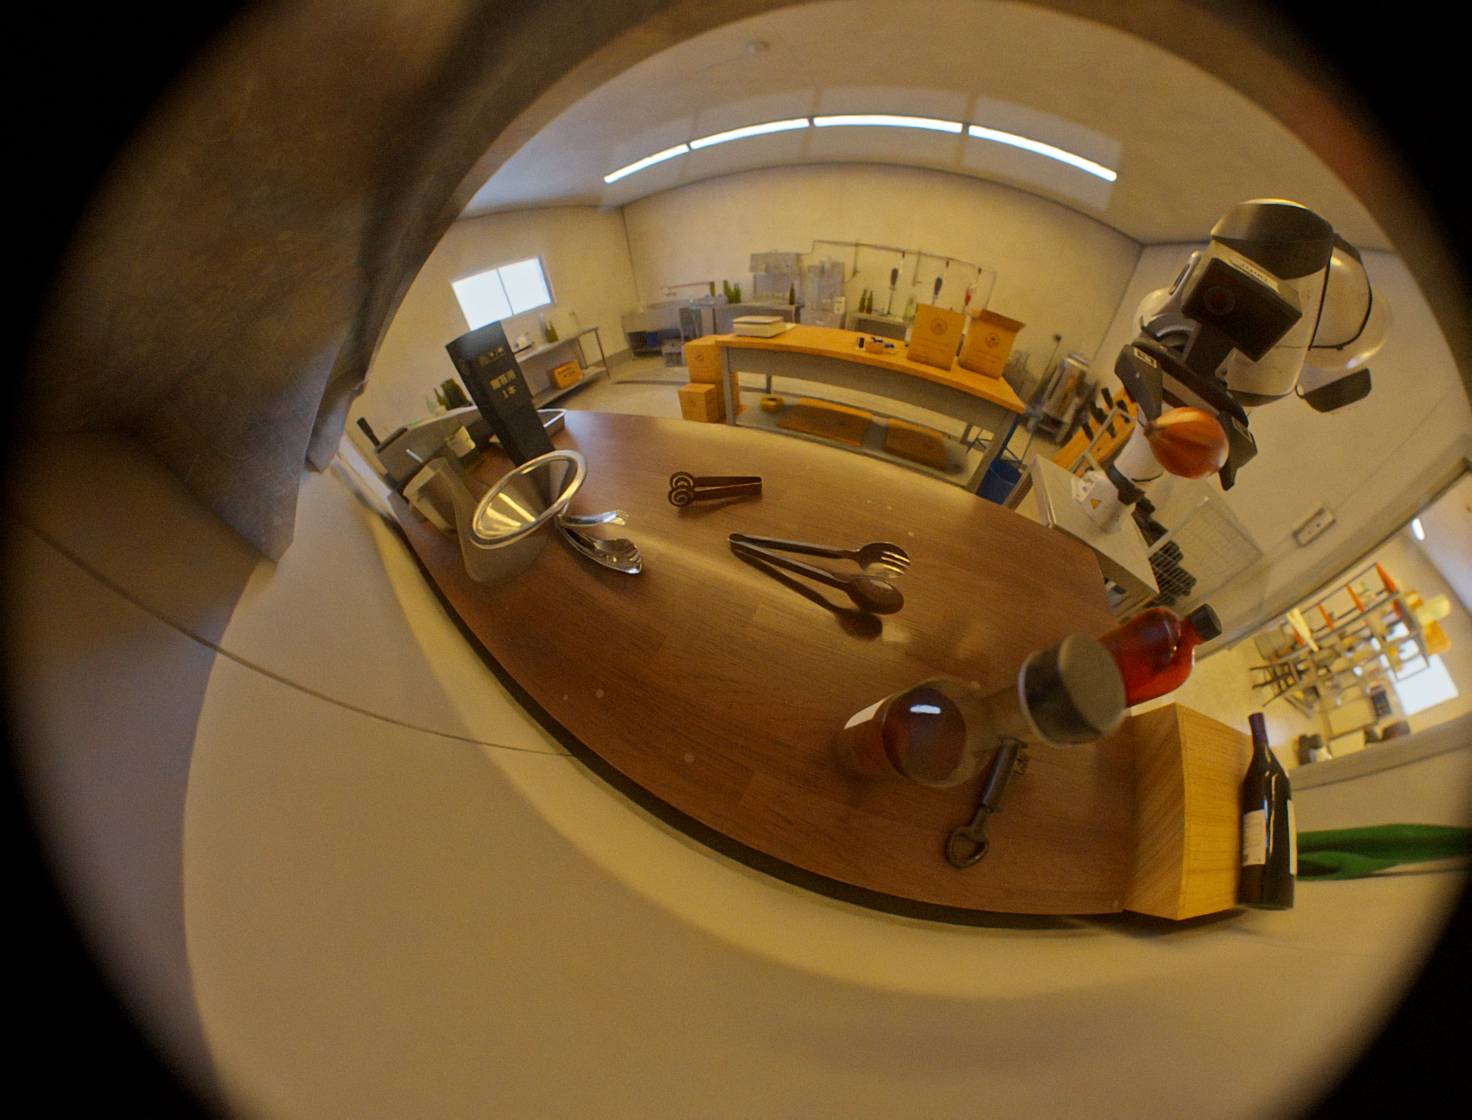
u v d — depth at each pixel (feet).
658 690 0.963
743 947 0.319
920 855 0.609
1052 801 0.613
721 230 8.742
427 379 5.919
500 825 0.325
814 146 4.095
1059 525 1.539
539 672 0.982
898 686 0.947
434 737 0.389
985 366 4.099
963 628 1.061
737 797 0.760
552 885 0.273
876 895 0.745
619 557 1.311
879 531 1.379
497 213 4.244
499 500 0.842
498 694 0.953
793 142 3.938
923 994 0.208
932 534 1.368
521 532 0.671
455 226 3.401
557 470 0.934
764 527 1.403
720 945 0.307
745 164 5.545
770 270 9.189
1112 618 1.011
